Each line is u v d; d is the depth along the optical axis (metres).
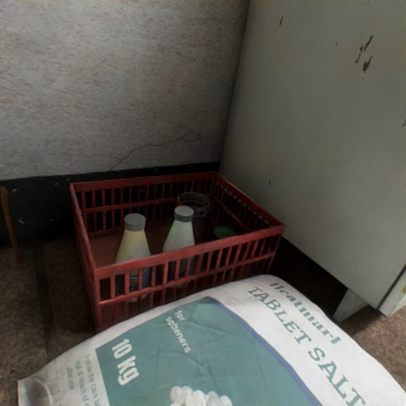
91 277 0.450
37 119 0.561
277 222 0.598
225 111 0.789
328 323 0.472
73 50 0.536
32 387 0.387
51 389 0.356
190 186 0.861
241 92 0.742
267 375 0.360
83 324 0.504
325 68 0.528
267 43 0.641
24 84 0.522
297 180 0.624
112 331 0.413
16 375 0.415
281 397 0.345
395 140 0.445
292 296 0.507
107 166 0.690
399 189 0.450
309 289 0.666
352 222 0.527
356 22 0.469
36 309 0.518
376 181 0.479
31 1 0.472
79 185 0.624
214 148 0.839
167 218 0.801
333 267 0.577
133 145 0.699
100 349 0.386
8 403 0.383
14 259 0.620
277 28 0.610
